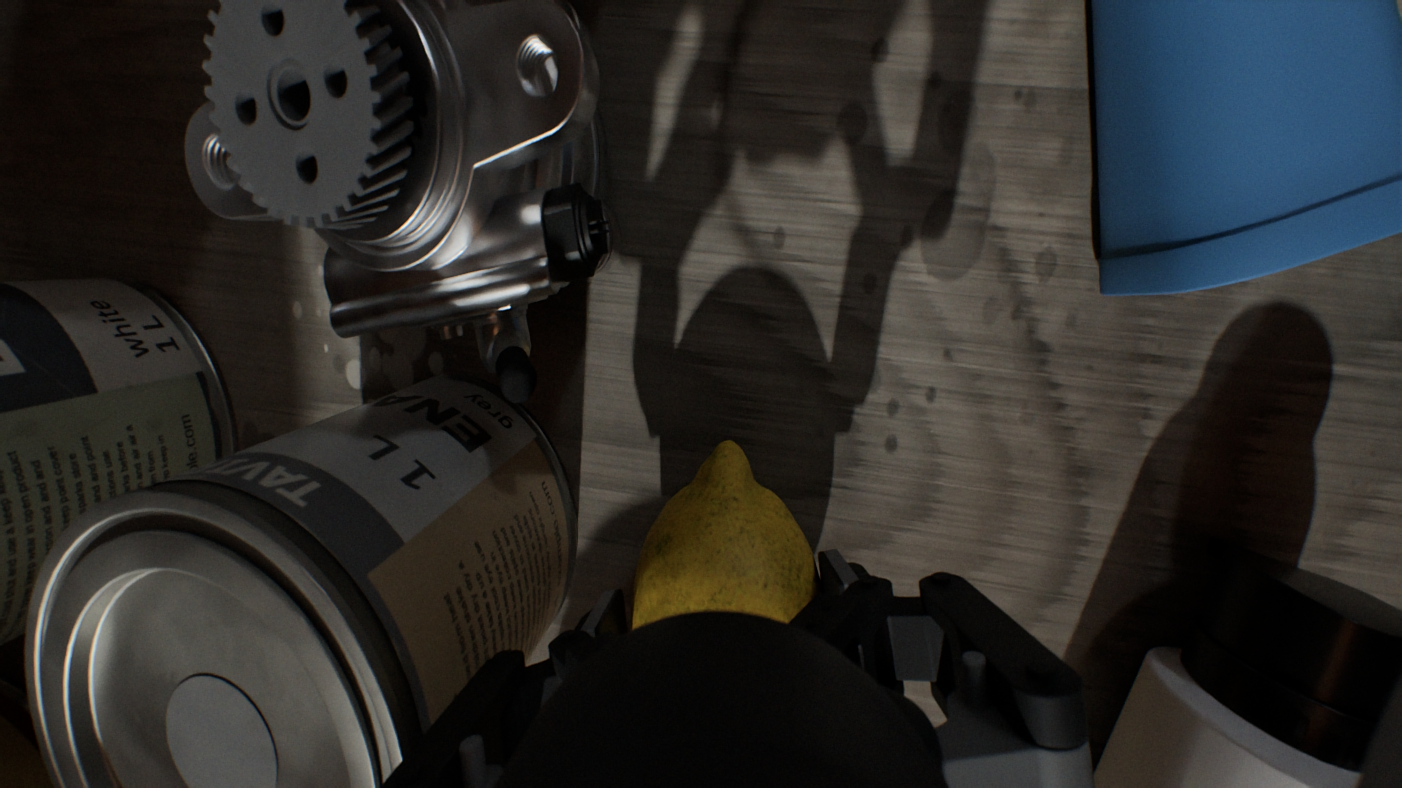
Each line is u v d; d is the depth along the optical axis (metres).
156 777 0.142
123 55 0.235
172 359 0.238
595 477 0.239
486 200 0.141
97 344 0.215
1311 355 0.191
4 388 0.185
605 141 0.203
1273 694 0.162
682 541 0.179
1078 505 0.212
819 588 0.188
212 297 0.250
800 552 0.184
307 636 0.120
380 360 0.243
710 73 0.203
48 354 0.200
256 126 0.112
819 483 0.225
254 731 0.134
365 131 0.109
